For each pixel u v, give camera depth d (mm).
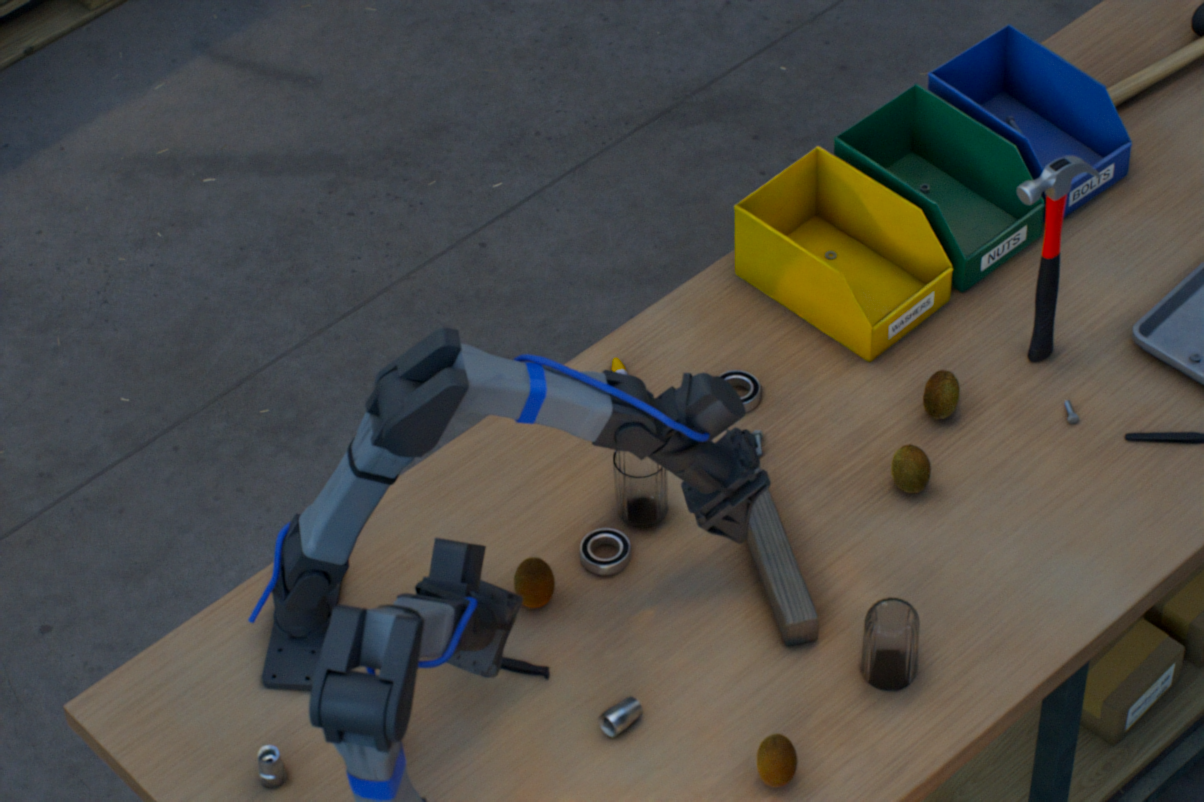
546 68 5393
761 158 5193
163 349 4911
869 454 3532
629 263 5014
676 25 5468
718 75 5360
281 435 4759
